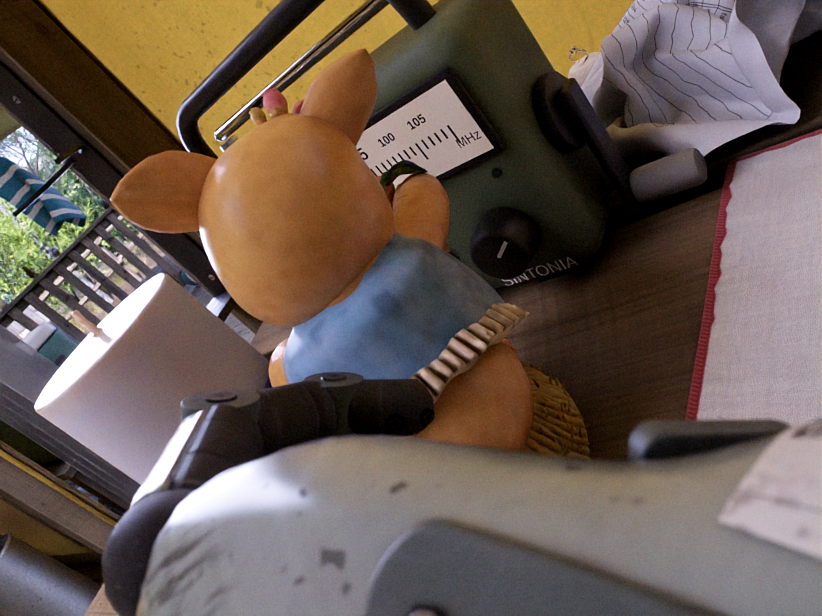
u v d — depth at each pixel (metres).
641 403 0.187
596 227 0.240
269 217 0.134
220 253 0.142
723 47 0.245
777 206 0.205
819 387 0.152
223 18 0.559
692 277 0.211
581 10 0.471
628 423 0.185
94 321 4.359
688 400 0.175
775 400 0.157
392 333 0.145
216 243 0.141
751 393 0.163
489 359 0.160
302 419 0.109
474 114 0.207
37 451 2.033
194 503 0.056
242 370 0.243
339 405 0.116
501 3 0.222
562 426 0.173
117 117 0.594
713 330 0.187
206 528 0.052
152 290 0.232
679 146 0.241
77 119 0.561
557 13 0.477
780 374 0.161
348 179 0.142
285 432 0.107
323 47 0.270
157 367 0.218
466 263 0.268
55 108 0.557
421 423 0.118
